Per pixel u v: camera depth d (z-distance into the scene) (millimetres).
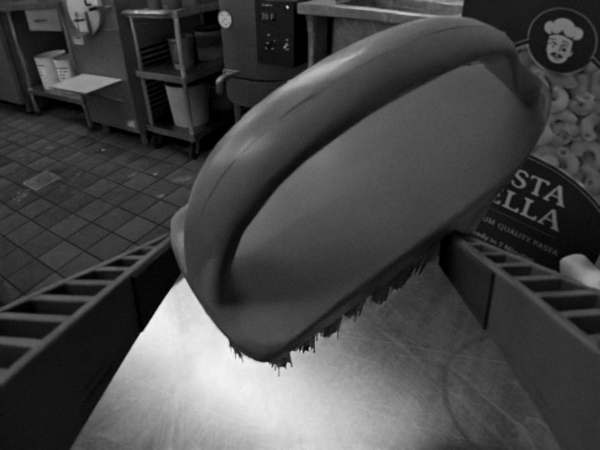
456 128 126
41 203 2031
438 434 195
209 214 74
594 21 189
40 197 2085
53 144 2632
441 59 74
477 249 108
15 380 50
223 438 196
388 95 70
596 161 220
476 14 237
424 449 189
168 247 114
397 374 225
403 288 280
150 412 206
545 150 242
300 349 130
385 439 194
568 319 64
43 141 2681
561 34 205
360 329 252
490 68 117
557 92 222
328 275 103
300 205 110
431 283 284
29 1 2516
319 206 110
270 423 203
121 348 84
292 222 107
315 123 67
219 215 72
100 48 2232
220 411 208
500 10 225
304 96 68
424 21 79
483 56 81
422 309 264
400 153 119
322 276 102
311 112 67
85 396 68
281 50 1712
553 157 240
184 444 192
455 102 133
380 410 208
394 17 1348
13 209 1995
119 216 1927
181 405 210
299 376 225
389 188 114
